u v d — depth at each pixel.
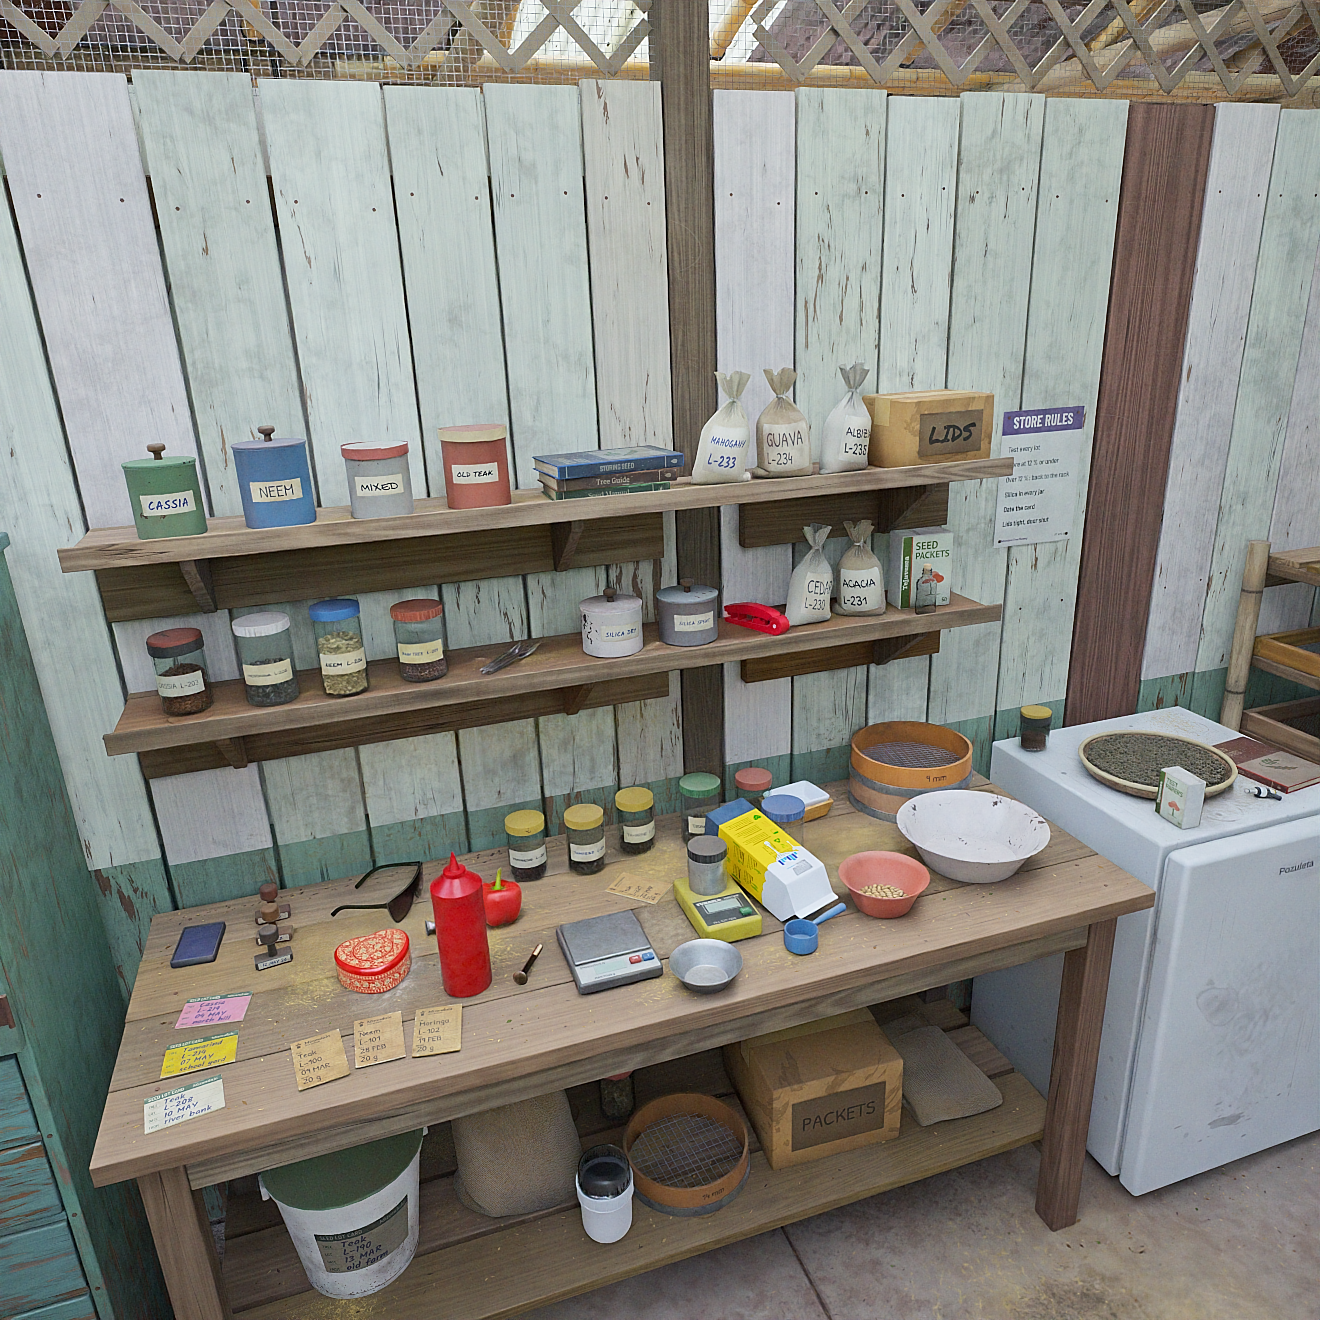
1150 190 2.071
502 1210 1.867
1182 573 2.424
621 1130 2.088
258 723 1.582
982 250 1.990
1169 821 1.947
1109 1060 2.092
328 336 1.657
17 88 1.428
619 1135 2.076
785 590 2.084
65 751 1.725
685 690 2.082
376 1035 1.488
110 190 1.500
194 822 1.835
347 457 1.575
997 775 2.324
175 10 3.674
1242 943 1.931
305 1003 1.572
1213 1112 2.075
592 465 1.657
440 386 1.738
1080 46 1.971
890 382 2.014
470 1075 1.423
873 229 1.904
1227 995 1.967
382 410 1.720
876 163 1.866
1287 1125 2.180
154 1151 1.301
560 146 1.682
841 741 2.251
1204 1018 1.966
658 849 1.978
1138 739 2.229
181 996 1.600
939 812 1.987
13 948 1.366
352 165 1.592
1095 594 2.358
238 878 1.895
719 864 1.727
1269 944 1.960
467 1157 1.847
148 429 1.614
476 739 1.964
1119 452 2.253
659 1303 1.943
